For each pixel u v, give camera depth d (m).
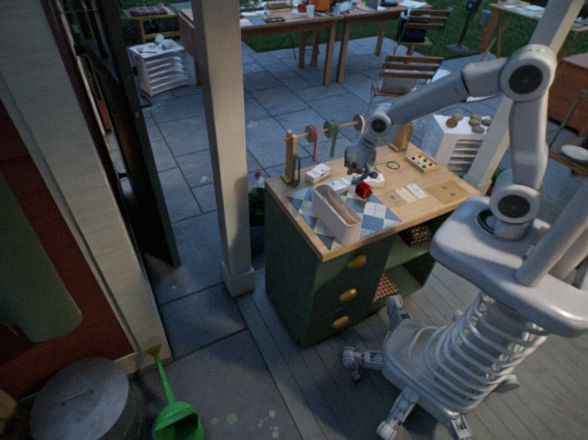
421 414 1.632
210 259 2.244
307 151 3.187
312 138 1.432
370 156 1.105
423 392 1.427
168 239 2.008
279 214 1.505
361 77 4.440
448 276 2.220
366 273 1.546
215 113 1.287
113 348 1.507
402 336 1.601
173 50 3.754
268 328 1.915
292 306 1.719
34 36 0.734
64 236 1.067
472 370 1.265
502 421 1.624
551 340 1.929
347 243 1.270
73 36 2.874
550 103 3.699
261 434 1.548
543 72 0.733
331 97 3.996
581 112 3.482
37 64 0.765
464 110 3.891
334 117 3.659
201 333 1.878
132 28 5.328
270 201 1.557
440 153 2.811
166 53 3.850
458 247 0.951
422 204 1.463
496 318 1.089
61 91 0.817
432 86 0.887
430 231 1.767
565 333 0.829
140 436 1.463
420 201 1.476
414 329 1.629
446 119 2.876
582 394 1.726
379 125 1.001
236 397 1.654
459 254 0.938
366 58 4.930
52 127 0.854
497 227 0.963
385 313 2.011
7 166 0.881
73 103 0.843
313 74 4.448
